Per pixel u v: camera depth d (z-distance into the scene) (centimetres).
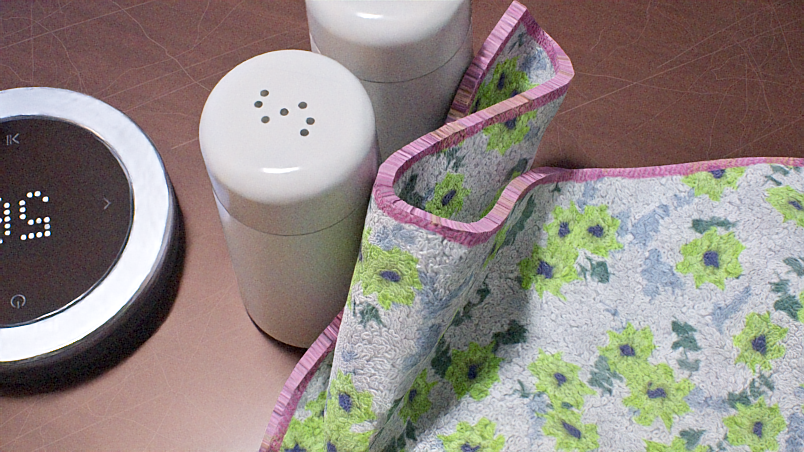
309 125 33.2
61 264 39.6
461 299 35.2
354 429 35.6
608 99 43.5
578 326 39.3
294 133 33.1
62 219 40.3
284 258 35.2
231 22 45.3
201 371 39.9
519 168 38.2
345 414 35.7
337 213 34.0
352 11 34.7
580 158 42.6
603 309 39.8
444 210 36.7
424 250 33.6
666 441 37.8
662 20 44.7
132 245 39.8
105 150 41.3
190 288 41.1
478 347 38.4
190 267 41.4
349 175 33.1
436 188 36.1
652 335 39.4
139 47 45.0
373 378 35.1
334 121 33.3
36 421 39.4
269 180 32.7
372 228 33.9
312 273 35.9
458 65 37.0
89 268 39.5
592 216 40.7
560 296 39.7
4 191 40.8
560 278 39.9
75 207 40.4
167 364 40.0
